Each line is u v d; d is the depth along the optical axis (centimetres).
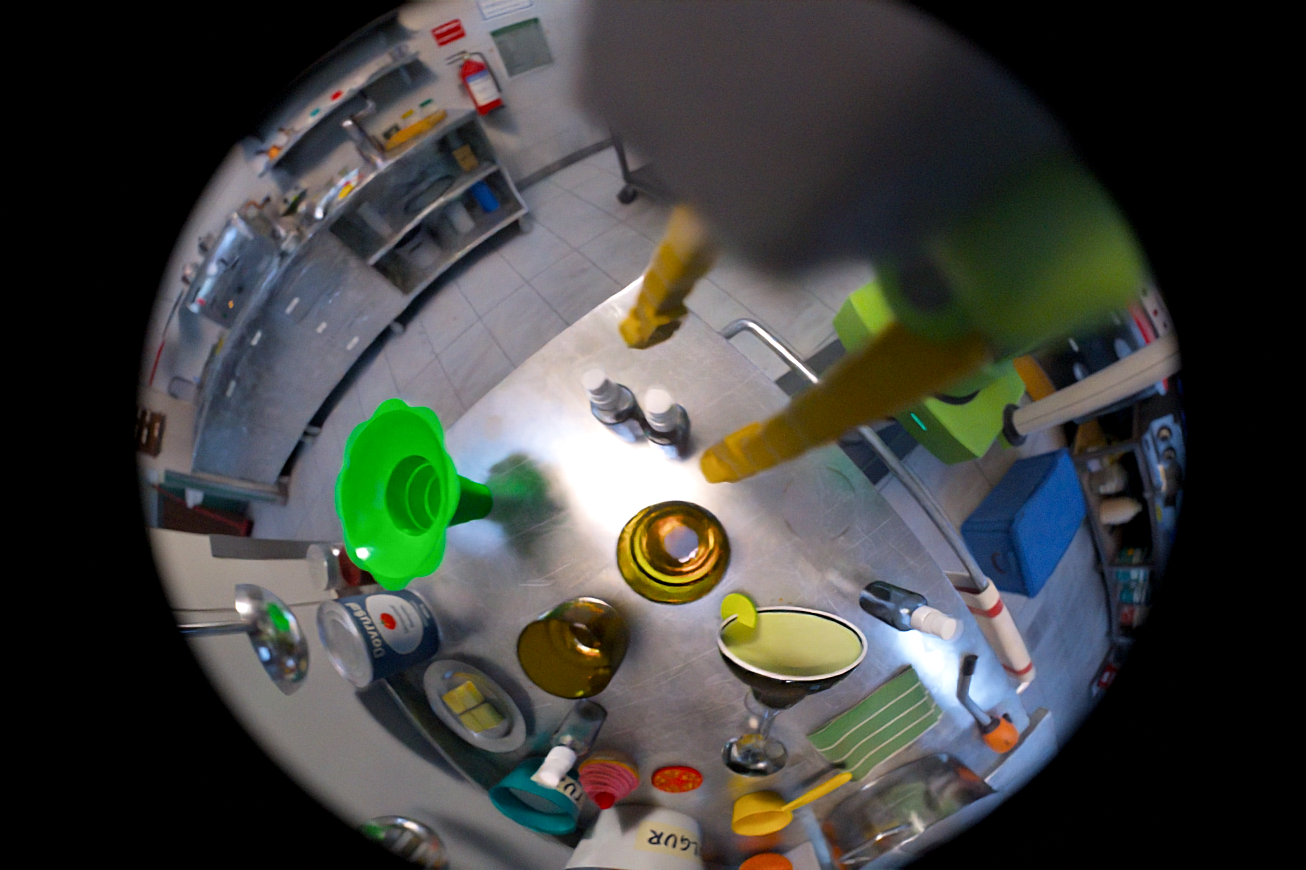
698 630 27.1
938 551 99.5
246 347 70.1
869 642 24.6
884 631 24.7
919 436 49.4
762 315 131.5
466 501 26.3
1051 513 66.9
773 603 27.0
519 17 53.4
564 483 31.8
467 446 33.9
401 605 25.9
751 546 28.6
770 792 19.6
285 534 131.1
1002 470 102.6
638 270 143.4
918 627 16.9
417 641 24.5
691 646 26.7
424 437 22.3
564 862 11.9
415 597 28.9
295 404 115.2
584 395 33.9
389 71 40.8
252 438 96.1
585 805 20.8
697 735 23.7
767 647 20.6
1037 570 62.8
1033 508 69.4
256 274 63.4
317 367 115.8
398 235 107.3
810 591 26.9
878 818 10.9
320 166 65.2
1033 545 65.9
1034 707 54.6
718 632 22.3
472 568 30.4
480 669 27.3
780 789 19.9
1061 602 74.9
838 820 14.4
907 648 23.6
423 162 110.8
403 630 23.4
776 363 125.5
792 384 107.0
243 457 94.0
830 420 7.2
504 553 30.5
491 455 33.3
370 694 20.2
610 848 12.3
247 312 61.5
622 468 31.6
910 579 25.7
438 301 155.0
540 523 31.0
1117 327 37.9
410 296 137.5
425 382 141.2
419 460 24.7
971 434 40.7
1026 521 68.9
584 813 20.3
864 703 22.1
